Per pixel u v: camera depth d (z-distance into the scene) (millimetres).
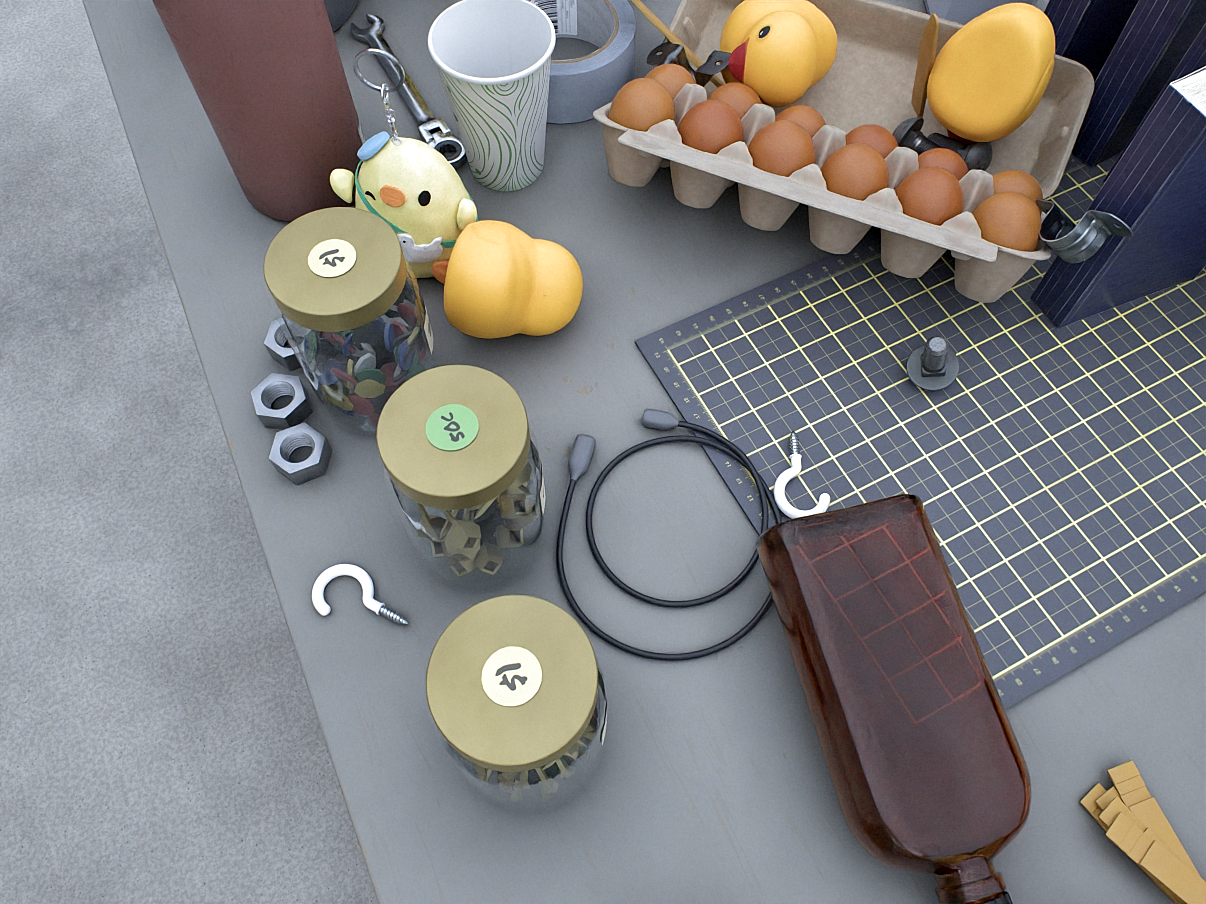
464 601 538
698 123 594
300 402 579
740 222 668
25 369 1501
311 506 565
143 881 1160
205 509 1391
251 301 634
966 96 619
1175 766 498
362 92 726
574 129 709
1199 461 579
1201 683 519
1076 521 560
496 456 440
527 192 680
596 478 575
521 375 608
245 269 647
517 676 392
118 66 737
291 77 563
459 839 480
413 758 498
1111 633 529
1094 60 699
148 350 1519
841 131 604
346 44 750
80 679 1274
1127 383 605
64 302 1562
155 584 1337
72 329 1537
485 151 642
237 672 1280
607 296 638
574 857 476
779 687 516
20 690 1267
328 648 525
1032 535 556
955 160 606
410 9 770
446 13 606
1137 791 486
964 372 608
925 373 590
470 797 489
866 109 700
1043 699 514
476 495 435
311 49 562
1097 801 484
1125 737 505
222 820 1193
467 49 636
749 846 479
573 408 597
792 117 625
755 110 615
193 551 1360
